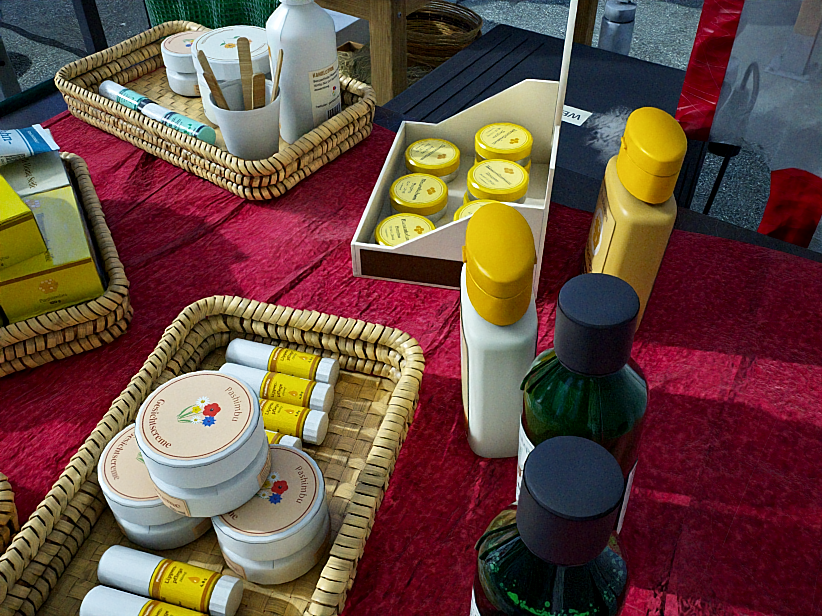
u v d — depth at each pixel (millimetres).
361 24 2087
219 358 493
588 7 1701
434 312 529
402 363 457
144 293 545
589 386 313
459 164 657
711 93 635
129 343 509
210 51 663
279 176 607
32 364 481
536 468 236
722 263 565
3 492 376
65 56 2641
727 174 2090
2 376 478
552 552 239
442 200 588
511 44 1048
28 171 539
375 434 448
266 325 482
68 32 2782
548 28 2789
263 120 607
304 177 636
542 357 336
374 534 405
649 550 398
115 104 658
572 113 912
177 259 573
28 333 465
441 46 1747
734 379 483
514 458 440
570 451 241
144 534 380
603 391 310
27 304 472
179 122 665
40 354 483
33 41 2730
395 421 408
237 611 370
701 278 553
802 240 655
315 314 467
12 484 429
